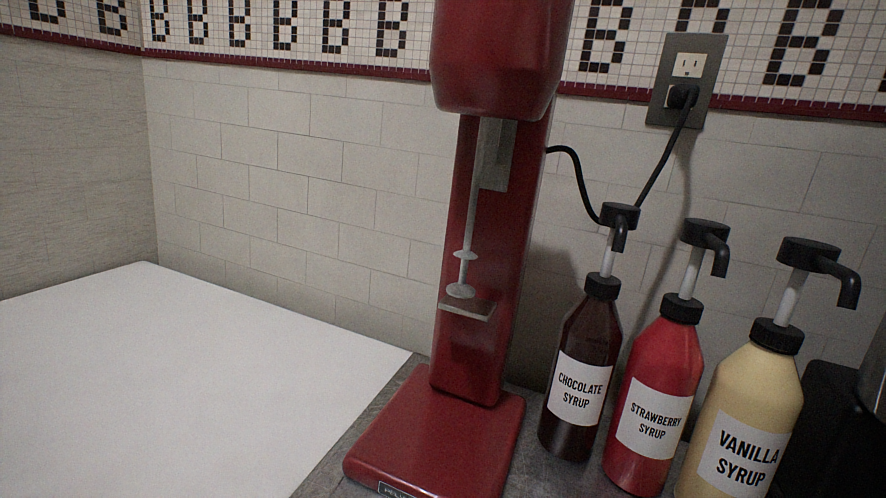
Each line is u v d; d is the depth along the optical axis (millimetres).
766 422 392
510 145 445
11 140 745
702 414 443
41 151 787
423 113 694
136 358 642
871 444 396
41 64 762
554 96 444
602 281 466
